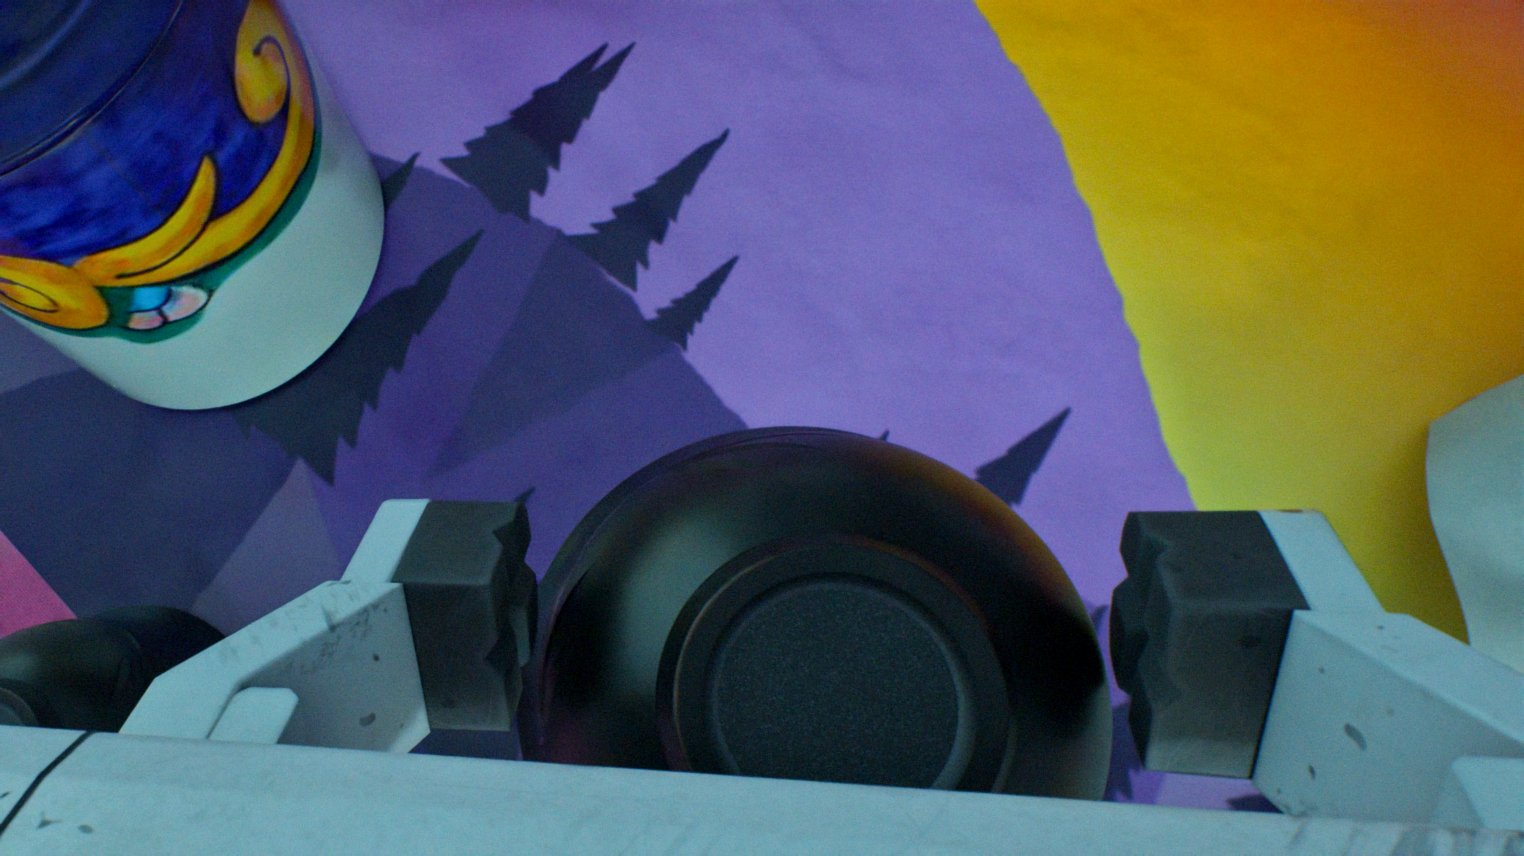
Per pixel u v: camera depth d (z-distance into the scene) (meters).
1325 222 0.259
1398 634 0.093
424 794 0.080
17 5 0.194
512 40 0.316
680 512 0.121
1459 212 0.253
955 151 0.282
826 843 0.072
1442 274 0.251
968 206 0.277
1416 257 0.253
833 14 0.297
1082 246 0.269
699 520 0.118
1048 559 0.118
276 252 0.260
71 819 0.082
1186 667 0.102
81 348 0.271
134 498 0.306
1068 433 0.259
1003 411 0.264
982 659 0.104
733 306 0.283
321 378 0.302
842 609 0.108
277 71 0.239
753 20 0.302
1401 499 0.242
